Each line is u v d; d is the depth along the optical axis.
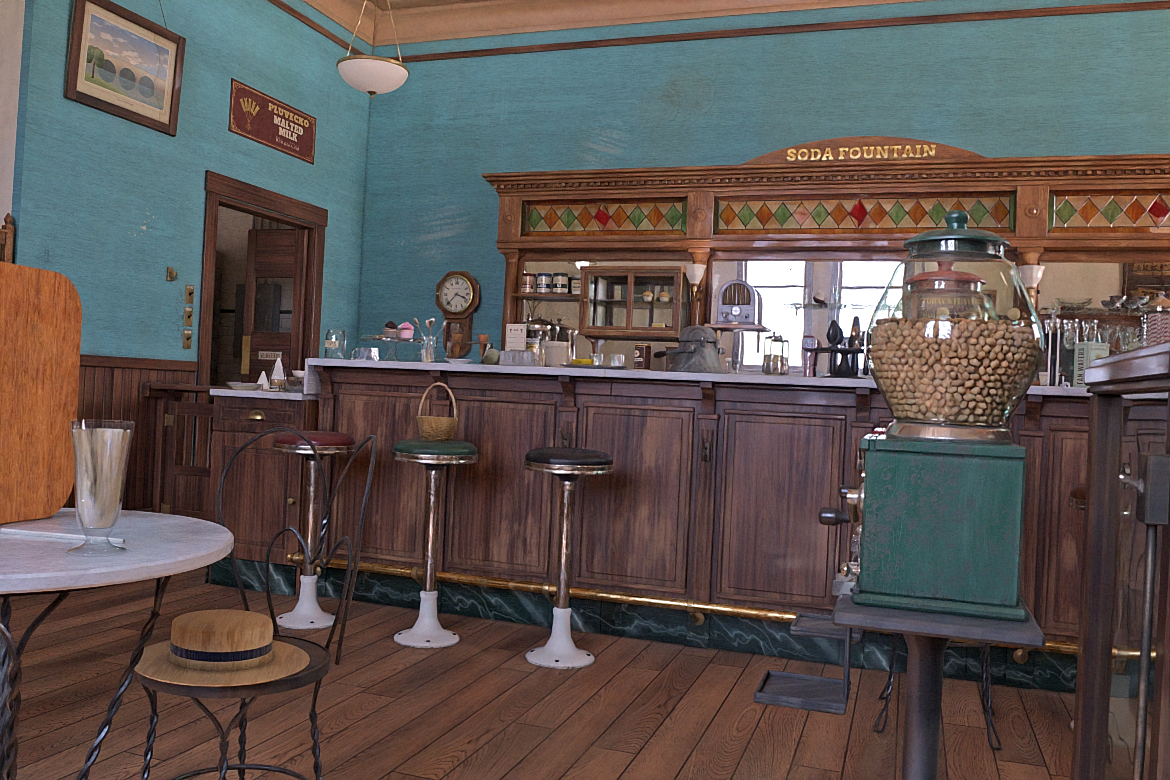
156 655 1.753
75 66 4.809
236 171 6.067
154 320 5.458
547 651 3.476
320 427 4.355
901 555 0.986
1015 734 2.886
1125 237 5.562
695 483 3.811
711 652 3.698
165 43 5.386
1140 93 5.733
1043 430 3.400
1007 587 0.952
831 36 6.349
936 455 0.979
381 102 7.465
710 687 3.249
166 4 5.426
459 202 7.222
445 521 4.162
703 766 2.547
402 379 4.234
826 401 3.636
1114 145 5.776
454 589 4.124
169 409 5.508
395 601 4.217
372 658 3.406
